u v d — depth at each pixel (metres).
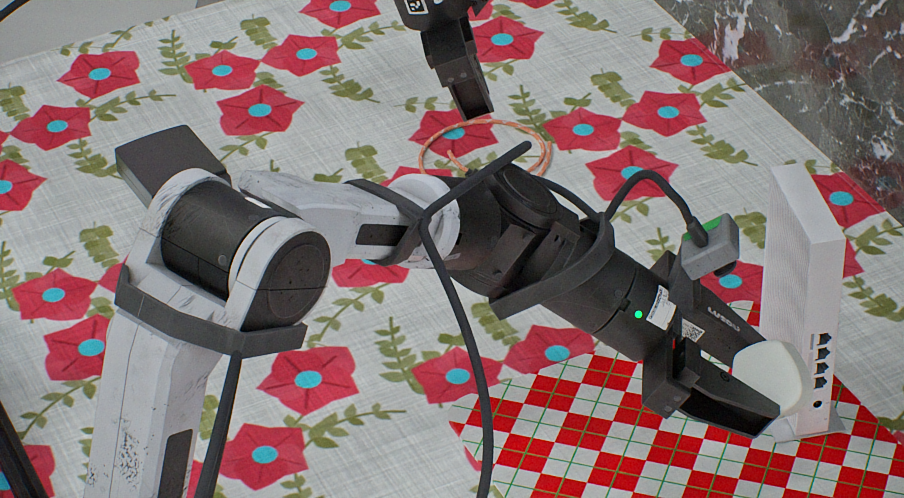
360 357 1.797
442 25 1.670
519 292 1.455
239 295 1.217
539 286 1.451
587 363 1.779
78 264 1.904
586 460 1.689
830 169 1.983
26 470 1.670
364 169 2.003
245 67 2.142
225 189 1.262
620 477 1.673
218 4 2.236
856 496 1.648
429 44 1.659
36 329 1.836
